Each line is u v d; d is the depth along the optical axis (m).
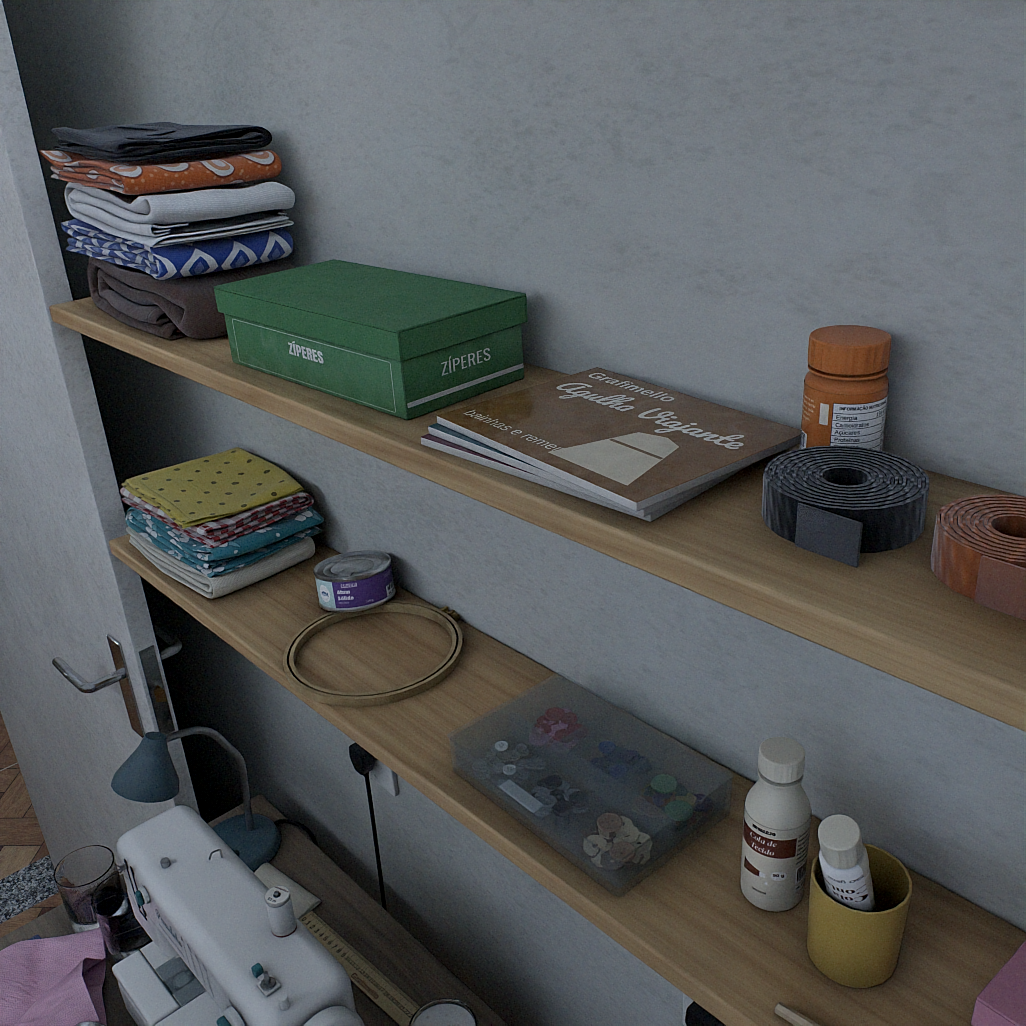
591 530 0.580
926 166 0.559
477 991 1.379
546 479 0.621
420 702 0.949
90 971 1.317
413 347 0.725
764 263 0.658
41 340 1.244
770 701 0.785
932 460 0.615
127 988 1.192
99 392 1.716
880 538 0.522
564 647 0.963
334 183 0.990
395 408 0.751
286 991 0.941
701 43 0.638
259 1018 0.924
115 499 1.327
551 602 0.954
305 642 1.056
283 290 0.850
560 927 1.148
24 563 1.651
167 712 1.472
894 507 0.516
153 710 1.454
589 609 0.915
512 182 0.806
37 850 2.585
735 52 0.622
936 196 0.560
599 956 1.106
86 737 1.757
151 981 1.198
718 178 0.662
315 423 0.783
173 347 0.970
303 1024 0.931
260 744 1.700
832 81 0.582
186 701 1.934
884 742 0.715
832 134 0.593
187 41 1.110
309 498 1.207
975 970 0.649
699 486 0.591
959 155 0.543
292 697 1.521
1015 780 0.646
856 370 0.574
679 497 0.581
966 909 0.694
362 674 0.996
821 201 0.613
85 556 1.412
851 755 0.742
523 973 1.257
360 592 1.078
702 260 0.694
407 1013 1.234
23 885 2.476
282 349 0.840
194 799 1.550
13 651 1.924
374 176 0.938
